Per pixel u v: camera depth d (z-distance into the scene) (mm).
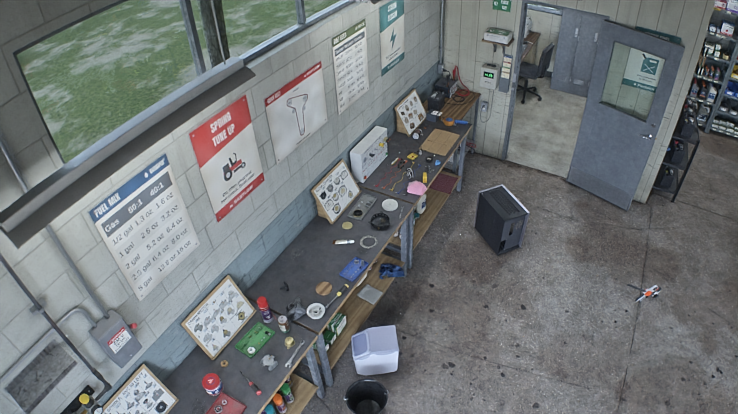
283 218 3398
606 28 4044
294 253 3503
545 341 3768
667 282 4110
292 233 3571
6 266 1564
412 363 3711
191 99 1799
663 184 4986
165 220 2371
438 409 3389
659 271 4223
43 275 1786
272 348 2883
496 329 3902
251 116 2744
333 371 3690
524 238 4696
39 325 1817
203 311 2810
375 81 3998
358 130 4004
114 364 2294
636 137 4385
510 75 4974
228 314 2943
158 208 2302
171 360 2718
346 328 3739
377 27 3729
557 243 4613
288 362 2795
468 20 4829
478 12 4712
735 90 5549
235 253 3011
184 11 2158
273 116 2921
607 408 3243
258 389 2633
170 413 2539
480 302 4132
